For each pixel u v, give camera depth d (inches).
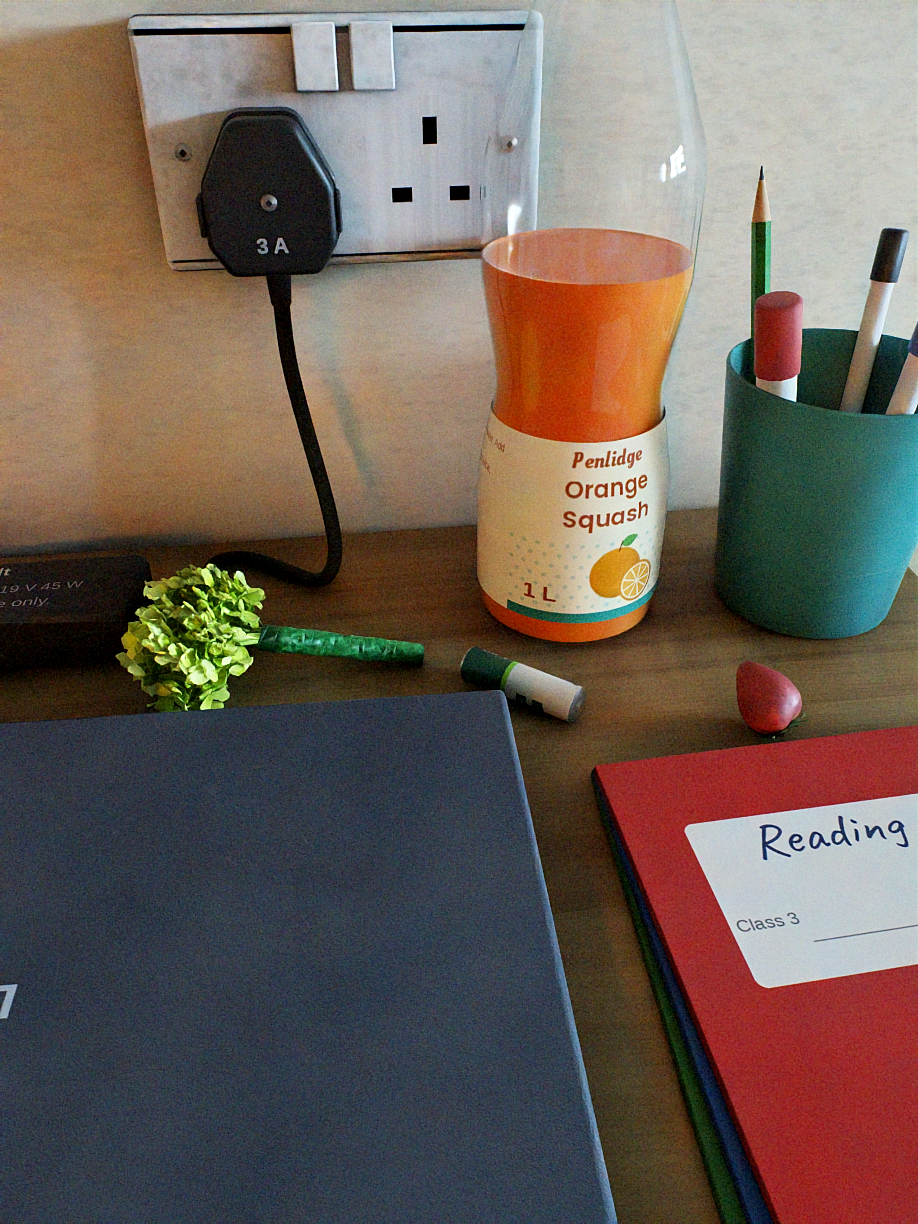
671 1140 9.61
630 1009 10.77
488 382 18.25
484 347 17.86
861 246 17.76
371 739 12.81
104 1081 9.00
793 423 14.21
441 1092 8.91
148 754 12.58
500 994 9.73
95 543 18.99
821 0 15.44
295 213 13.92
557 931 11.62
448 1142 8.54
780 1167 8.94
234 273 14.29
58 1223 8.01
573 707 14.42
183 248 14.90
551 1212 8.07
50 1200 8.16
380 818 11.67
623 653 16.09
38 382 17.10
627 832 12.26
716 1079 9.75
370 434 18.50
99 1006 9.63
